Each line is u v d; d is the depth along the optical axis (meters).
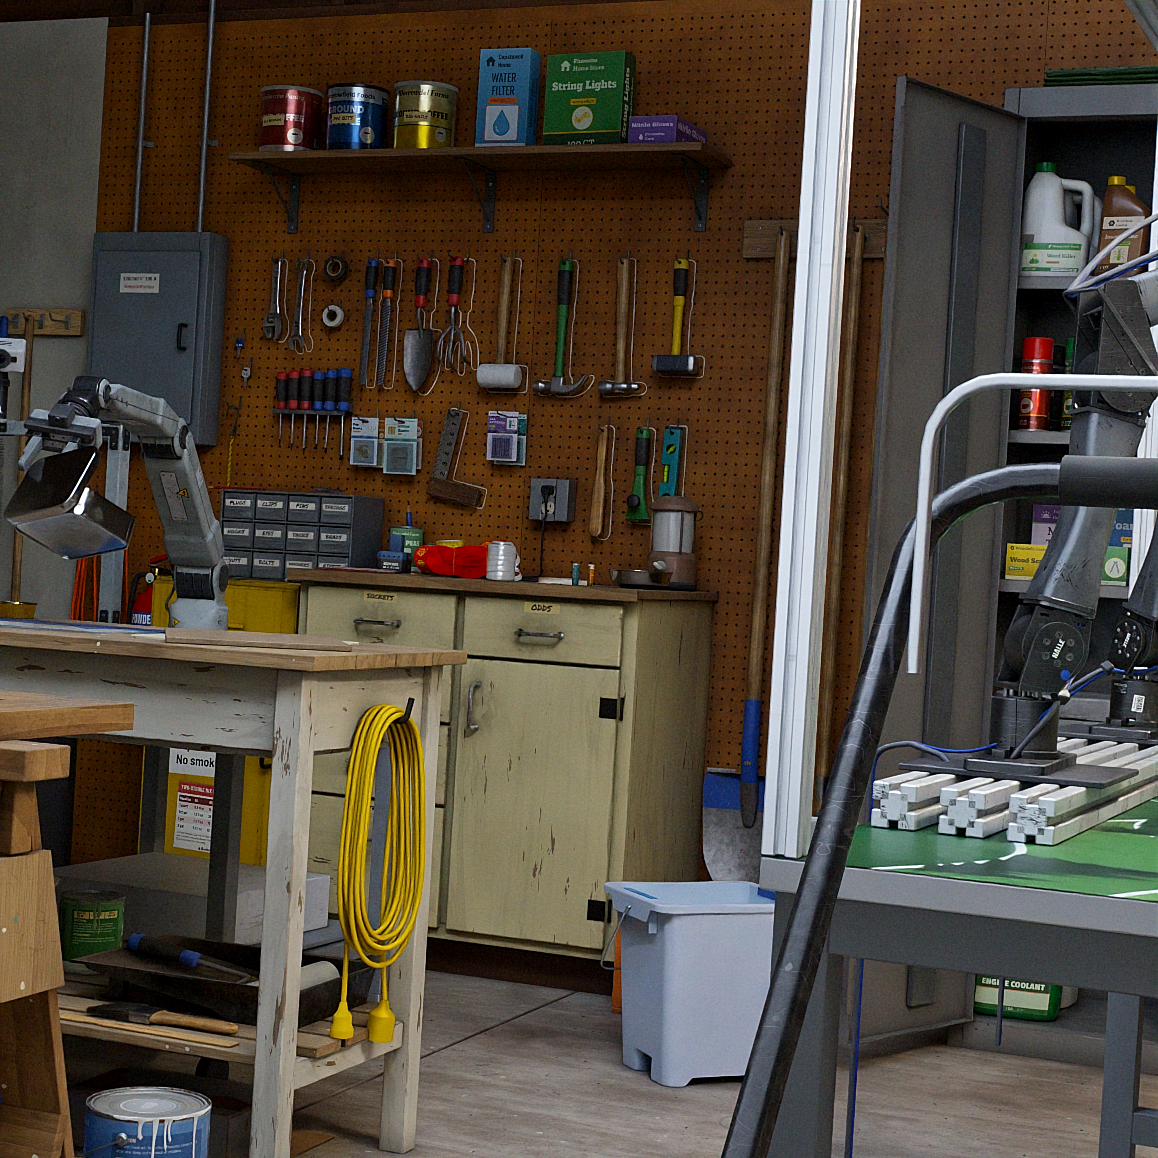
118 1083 3.393
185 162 5.716
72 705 2.698
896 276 4.140
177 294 5.597
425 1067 3.992
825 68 1.646
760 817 5.023
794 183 5.070
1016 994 4.472
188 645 3.088
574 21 5.292
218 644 3.136
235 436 5.644
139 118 5.740
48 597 5.862
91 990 3.427
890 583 1.279
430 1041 4.207
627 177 5.232
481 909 4.778
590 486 5.256
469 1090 3.840
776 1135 1.651
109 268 5.679
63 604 5.843
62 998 3.355
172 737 3.120
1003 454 4.408
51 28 5.888
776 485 5.075
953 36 4.930
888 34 4.989
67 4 5.982
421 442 5.413
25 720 2.592
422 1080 3.892
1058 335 4.810
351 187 5.523
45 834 5.200
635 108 5.227
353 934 3.165
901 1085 4.073
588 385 5.262
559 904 4.706
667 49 5.198
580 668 4.697
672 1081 3.950
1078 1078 4.219
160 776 4.414
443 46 5.429
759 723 5.007
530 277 5.327
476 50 5.393
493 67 5.247
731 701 5.109
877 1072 4.169
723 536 5.123
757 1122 1.058
